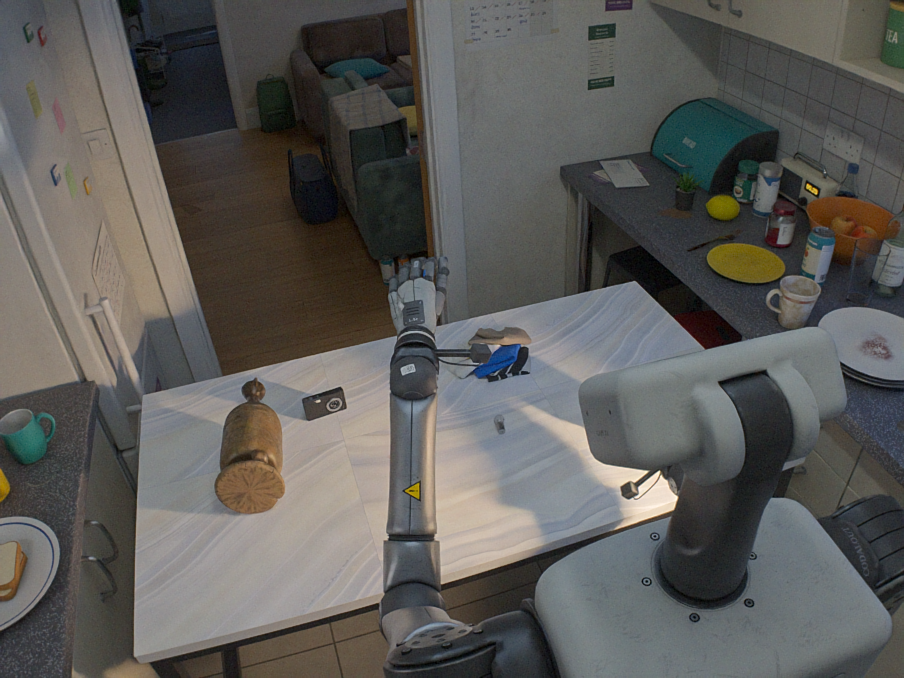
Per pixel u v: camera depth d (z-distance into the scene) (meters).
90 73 1.752
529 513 1.282
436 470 1.385
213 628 1.117
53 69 1.593
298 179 4.079
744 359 0.464
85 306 1.524
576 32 2.112
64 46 1.690
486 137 2.226
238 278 3.696
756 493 0.467
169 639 1.101
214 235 4.139
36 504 1.236
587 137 2.335
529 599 0.616
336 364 1.684
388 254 3.522
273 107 5.490
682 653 0.513
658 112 2.361
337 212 4.182
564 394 1.544
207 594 1.173
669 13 2.163
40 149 1.393
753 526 0.493
